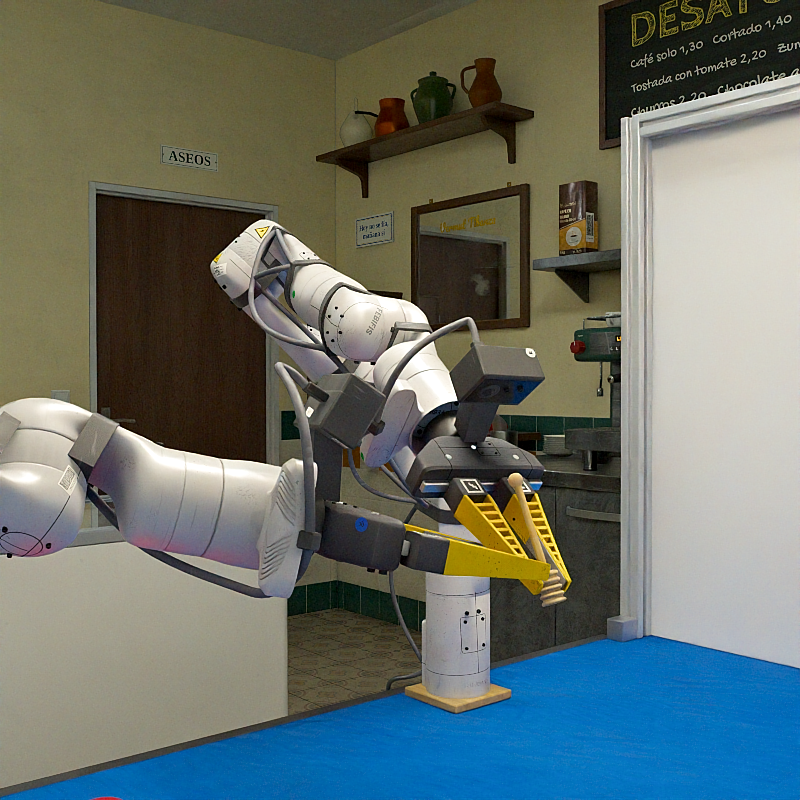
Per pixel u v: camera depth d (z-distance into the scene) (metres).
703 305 1.667
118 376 4.476
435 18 4.567
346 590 5.150
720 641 1.649
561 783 1.103
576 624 3.162
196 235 4.721
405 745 1.223
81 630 2.030
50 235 4.211
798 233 1.534
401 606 4.809
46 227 4.199
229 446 4.851
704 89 3.467
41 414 0.637
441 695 1.375
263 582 0.638
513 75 4.196
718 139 1.639
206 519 0.657
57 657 1.998
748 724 1.289
